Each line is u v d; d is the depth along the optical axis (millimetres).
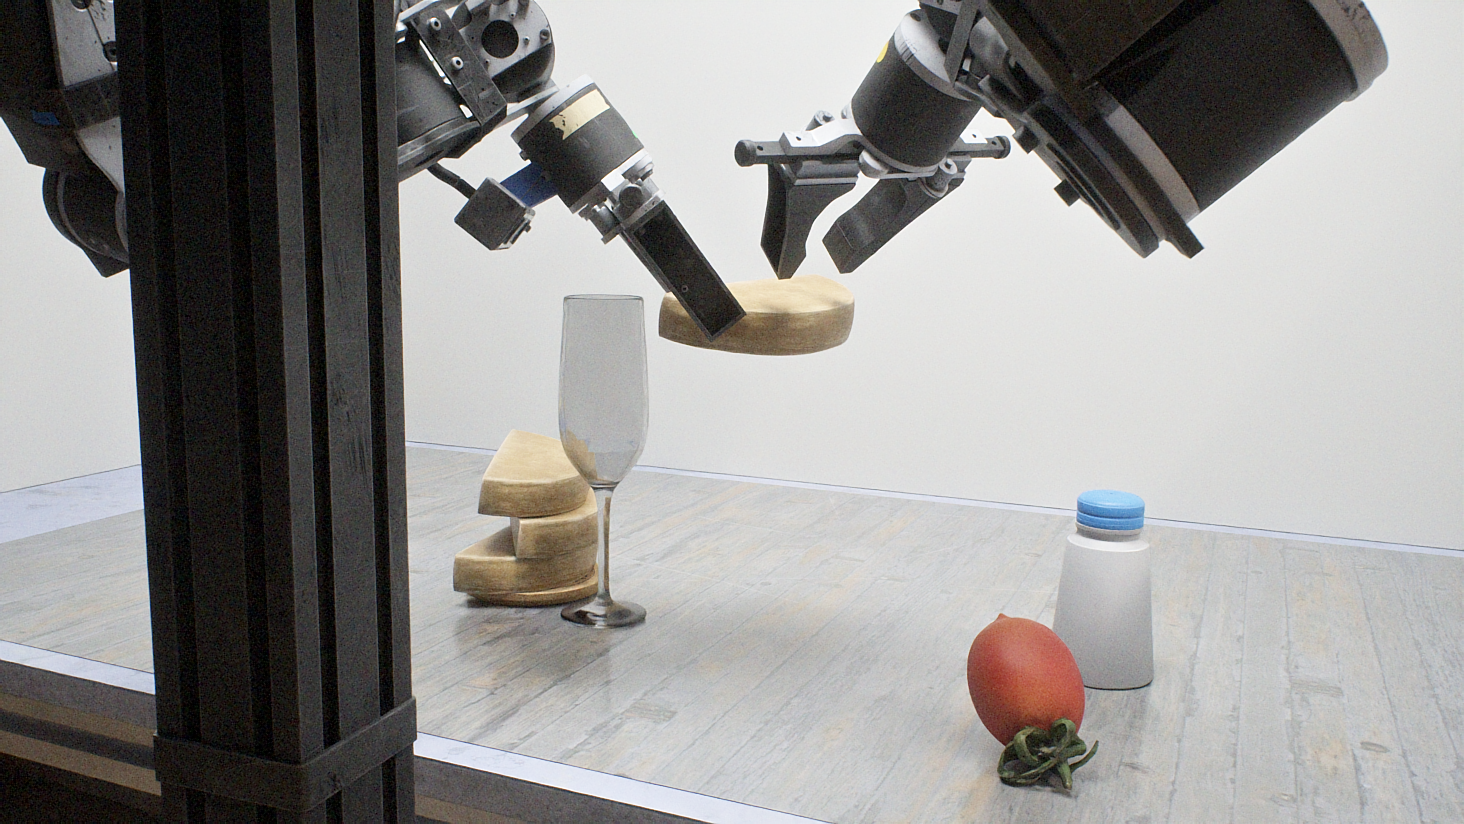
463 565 828
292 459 376
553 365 1369
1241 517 1096
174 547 398
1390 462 1042
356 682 414
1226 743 632
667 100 1269
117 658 730
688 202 1275
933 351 1190
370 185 411
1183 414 1104
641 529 1058
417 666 724
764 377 1267
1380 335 1032
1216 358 1087
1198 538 1055
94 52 477
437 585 886
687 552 985
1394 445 1039
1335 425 1055
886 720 655
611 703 672
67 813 1988
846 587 896
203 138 369
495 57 652
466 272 1400
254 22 357
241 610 390
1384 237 1021
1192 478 1109
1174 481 1115
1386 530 1050
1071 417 1145
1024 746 575
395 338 421
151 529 399
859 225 688
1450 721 665
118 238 512
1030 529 1078
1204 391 1095
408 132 602
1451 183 996
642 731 636
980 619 827
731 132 1245
